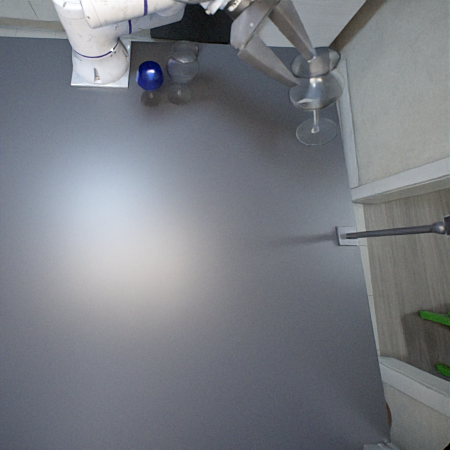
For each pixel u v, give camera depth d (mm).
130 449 676
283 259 805
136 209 834
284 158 889
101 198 841
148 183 857
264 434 690
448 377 1504
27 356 724
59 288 770
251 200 850
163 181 859
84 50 799
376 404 713
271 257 805
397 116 1459
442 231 540
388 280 1633
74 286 772
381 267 1652
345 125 1860
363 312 771
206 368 726
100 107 923
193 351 736
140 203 839
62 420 689
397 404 1318
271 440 688
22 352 726
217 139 901
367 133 1666
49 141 886
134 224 822
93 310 757
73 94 934
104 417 692
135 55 981
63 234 810
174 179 862
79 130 899
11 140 884
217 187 858
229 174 870
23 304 757
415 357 1528
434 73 1276
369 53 1712
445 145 1197
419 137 1322
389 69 1542
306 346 745
